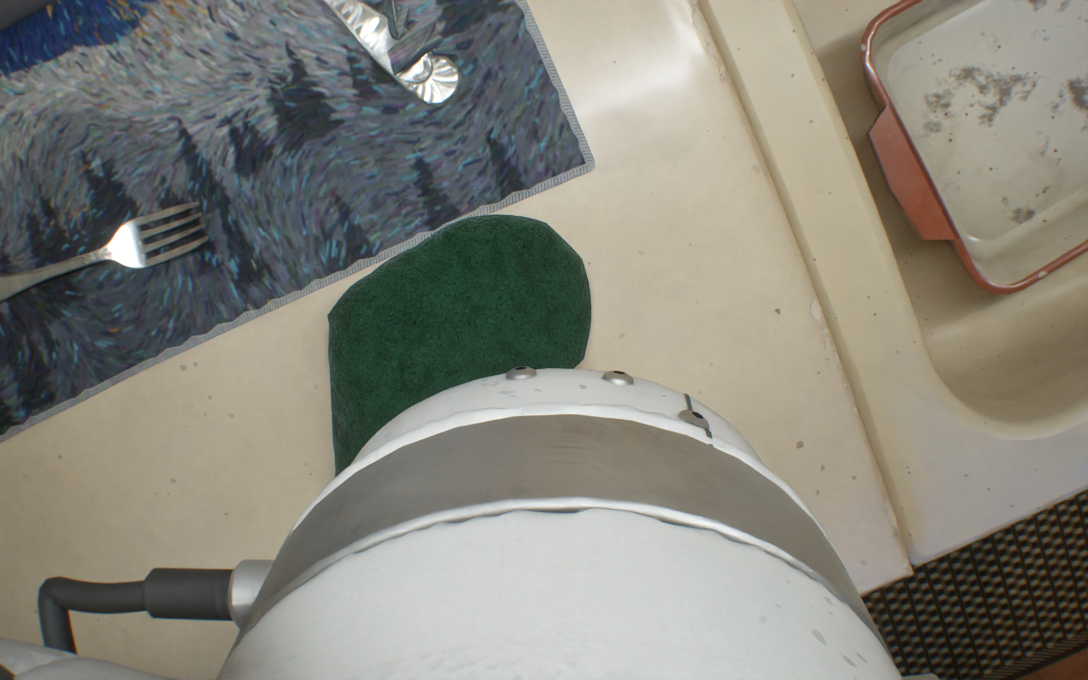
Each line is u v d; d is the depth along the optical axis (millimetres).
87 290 432
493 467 85
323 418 433
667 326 416
